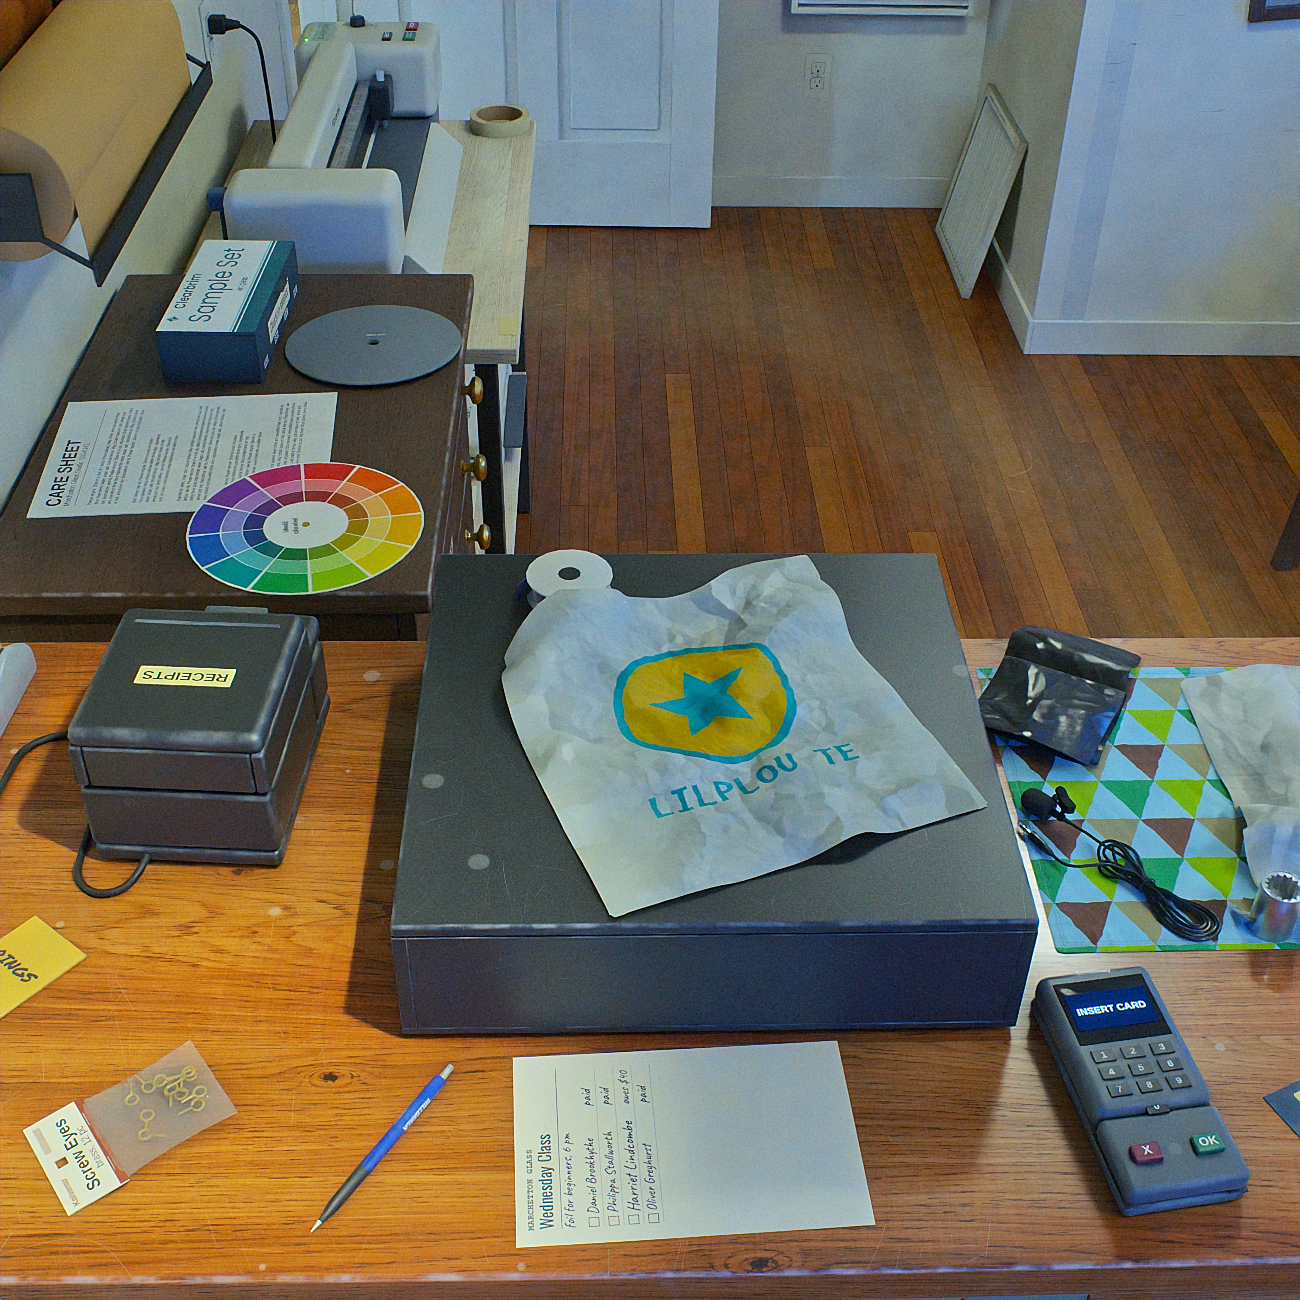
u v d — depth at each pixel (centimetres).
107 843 120.1
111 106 150.9
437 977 105.1
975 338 388.5
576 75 408.9
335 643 142.5
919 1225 98.5
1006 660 139.0
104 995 111.3
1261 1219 99.0
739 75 426.4
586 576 128.4
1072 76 344.6
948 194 429.6
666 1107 104.9
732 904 104.1
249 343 179.7
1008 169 385.7
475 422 275.8
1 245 141.5
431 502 164.0
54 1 175.3
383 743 132.3
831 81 428.0
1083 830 123.9
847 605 129.5
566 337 385.4
